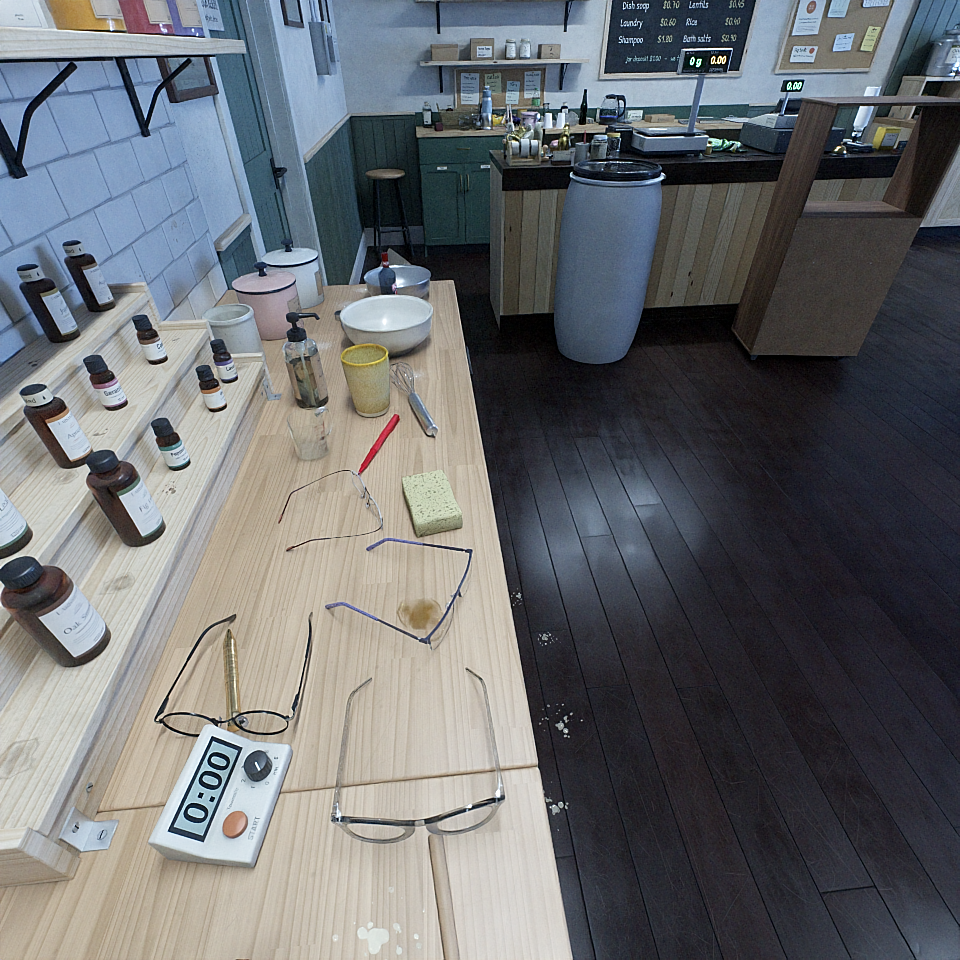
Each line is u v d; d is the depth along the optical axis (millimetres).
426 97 4241
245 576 661
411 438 891
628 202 2453
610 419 2567
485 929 393
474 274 4242
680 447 2381
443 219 4433
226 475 780
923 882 1138
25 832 377
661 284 3285
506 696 534
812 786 1288
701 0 4007
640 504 2088
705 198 2988
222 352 875
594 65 4210
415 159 4498
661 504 2087
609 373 2928
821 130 2345
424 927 394
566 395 2749
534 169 2785
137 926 397
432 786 470
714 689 1485
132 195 1015
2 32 452
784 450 2353
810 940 1067
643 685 1497
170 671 561
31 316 735
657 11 4024
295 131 2346
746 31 4152
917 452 2328
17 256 718
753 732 1391
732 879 1147
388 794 465
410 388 1022
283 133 2331
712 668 1535
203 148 1380
